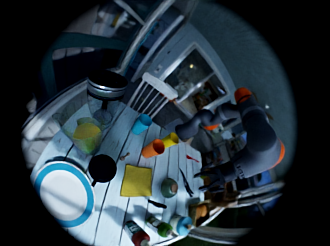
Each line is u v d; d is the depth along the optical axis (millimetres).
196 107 5679
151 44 1808
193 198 444
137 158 372
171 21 1185
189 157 644
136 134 429
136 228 141
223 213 1673
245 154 167
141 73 2170
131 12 223
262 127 129
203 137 3429
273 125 892
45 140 221
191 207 360
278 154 76
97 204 164
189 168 583
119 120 409
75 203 110
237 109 410
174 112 2631
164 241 214
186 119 3034
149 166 390
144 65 1737
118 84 220
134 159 360
